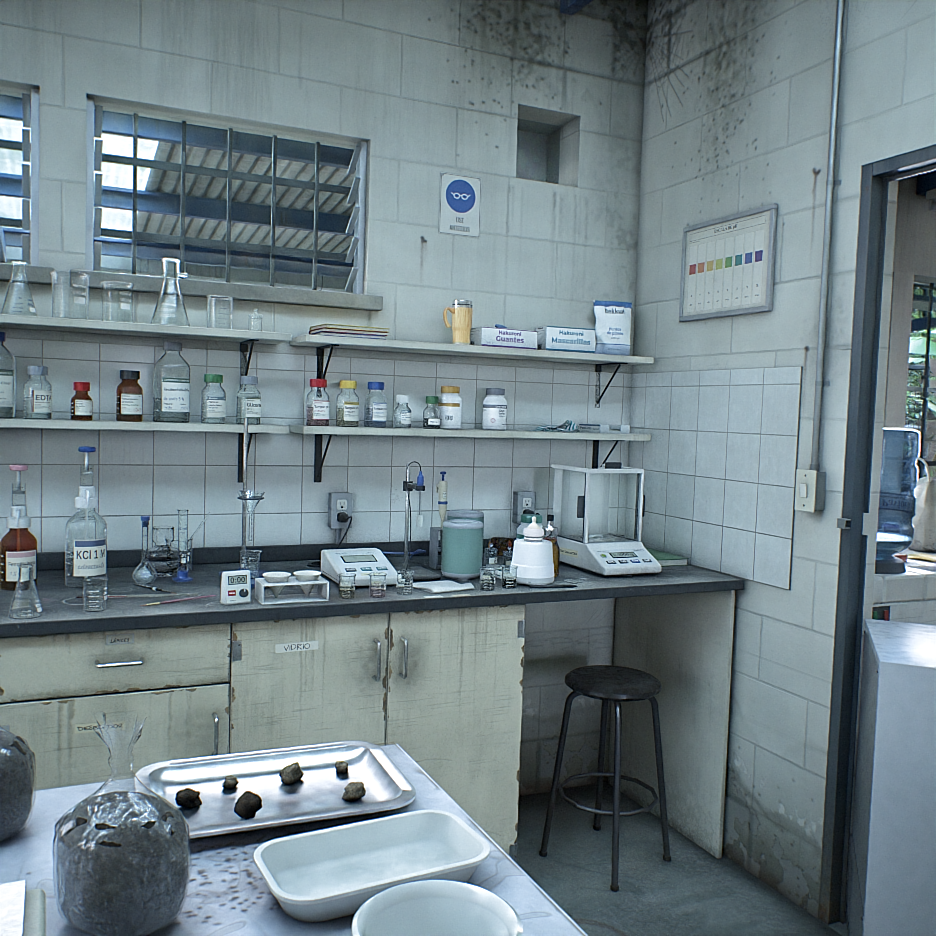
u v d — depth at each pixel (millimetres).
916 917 2054
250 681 2205
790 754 2650
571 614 3348
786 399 2663
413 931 773
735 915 2556
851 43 2460
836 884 2525
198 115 2729
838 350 2495
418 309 3019
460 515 2906
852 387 2454
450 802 1135
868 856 2083
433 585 2465
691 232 3056
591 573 2825
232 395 2782
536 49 3133
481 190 3084
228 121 2778
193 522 2759
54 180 2545
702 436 3007
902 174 2365
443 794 1158
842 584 2481
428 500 3074
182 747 2148
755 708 2783
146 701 2107
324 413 2774
